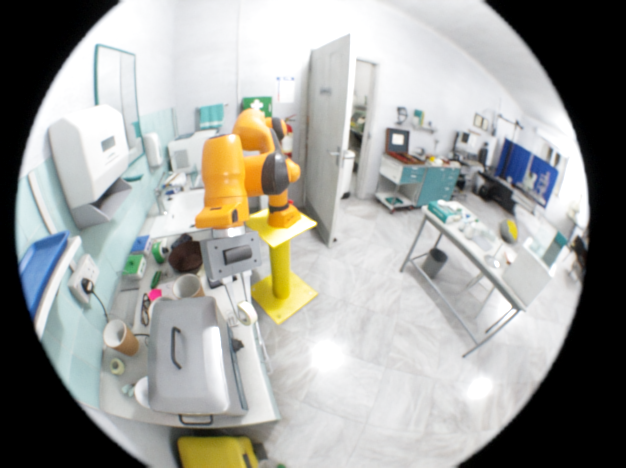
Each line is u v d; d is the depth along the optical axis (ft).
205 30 4.078
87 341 1.012
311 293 5.591
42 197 0.718
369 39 5.672
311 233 7.891
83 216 1.317
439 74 7.180
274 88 6.170
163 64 3.657
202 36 4.187
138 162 3.056
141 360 1.327
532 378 1.844
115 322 1.311
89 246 1.509
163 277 2.285
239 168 1.175
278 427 2.661
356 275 6.226
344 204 9.827
